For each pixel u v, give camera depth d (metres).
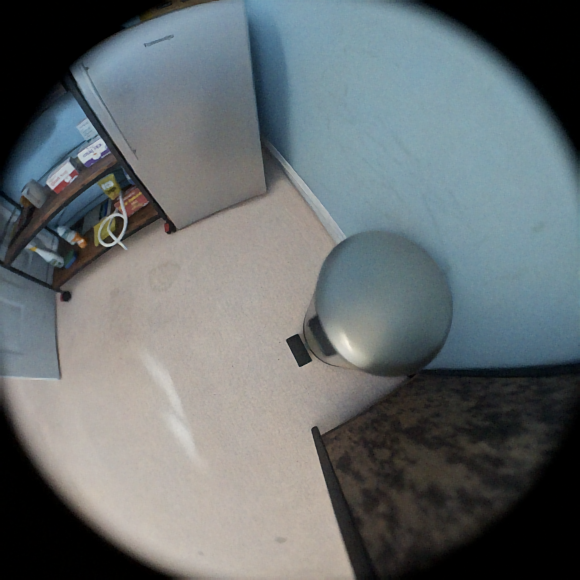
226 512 0.474
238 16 0.208
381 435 0.367
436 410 0.330
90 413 0.568
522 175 0.149
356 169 0.516
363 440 0.386
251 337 0.726
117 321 0.730
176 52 0.240
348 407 0.641
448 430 0.247
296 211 0.919
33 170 0.389
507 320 0.260
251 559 0.371
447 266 0.378
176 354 0.696
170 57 0.245
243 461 0.566
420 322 0.295
